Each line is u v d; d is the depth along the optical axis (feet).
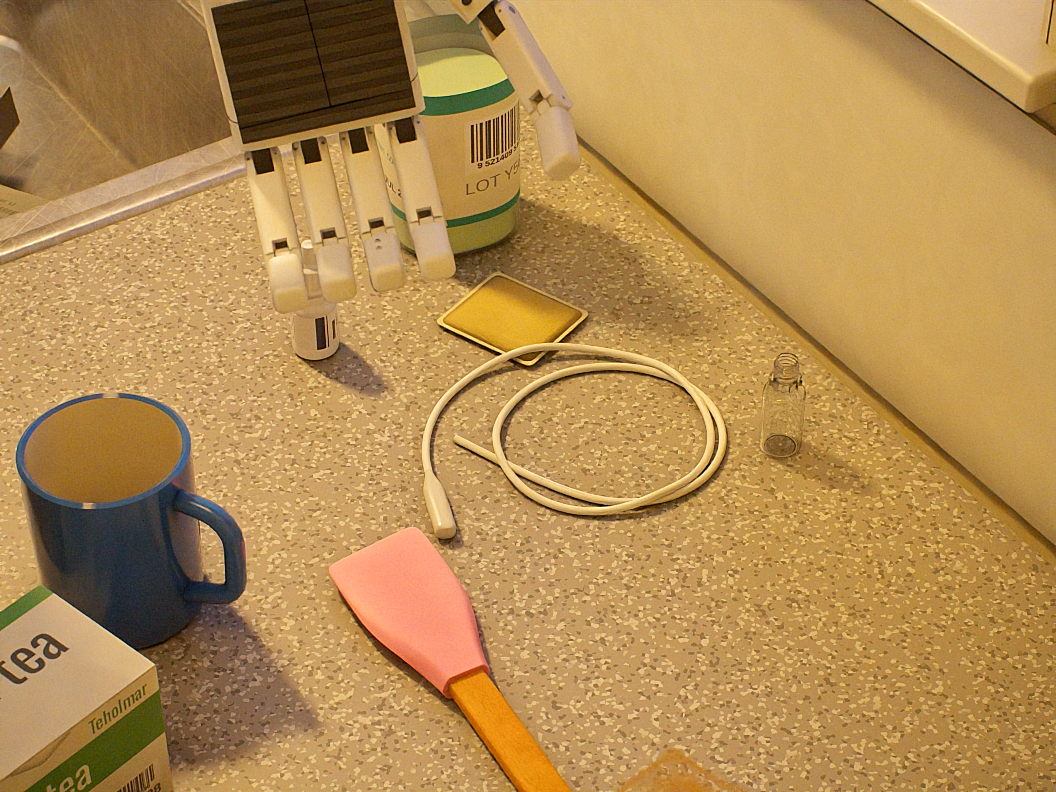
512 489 4.277
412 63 3.460
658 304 4.647
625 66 4.793
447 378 4.492
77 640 3.631
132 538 3.843
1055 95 3.722
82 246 4.780
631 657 3.988
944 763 3.824
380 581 4.060
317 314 4.459
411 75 3.459
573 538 4.188
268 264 3.427
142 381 4.488
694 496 4.263
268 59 3.406
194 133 5.568
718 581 4.113
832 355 4.565
